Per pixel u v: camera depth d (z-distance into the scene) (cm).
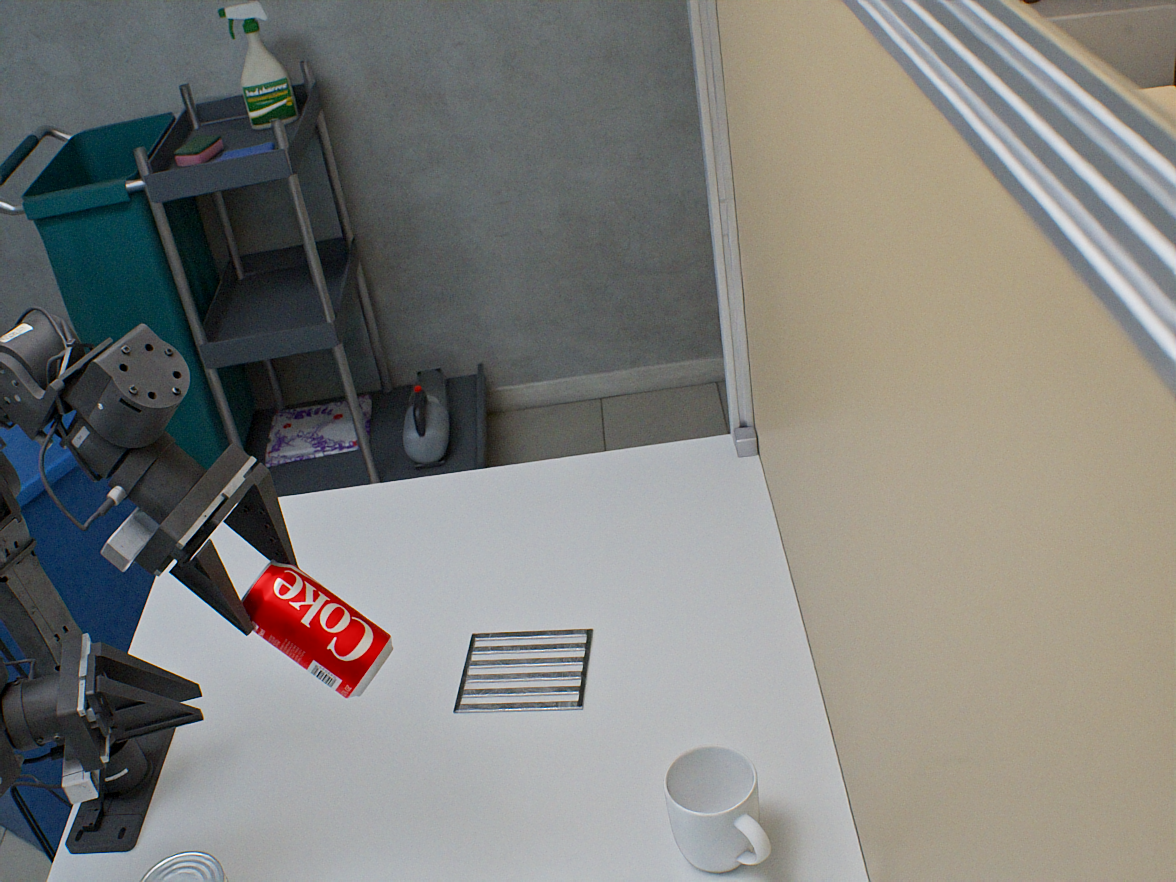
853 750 107.8
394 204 297.8
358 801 123.1
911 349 64.4
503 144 290.9
